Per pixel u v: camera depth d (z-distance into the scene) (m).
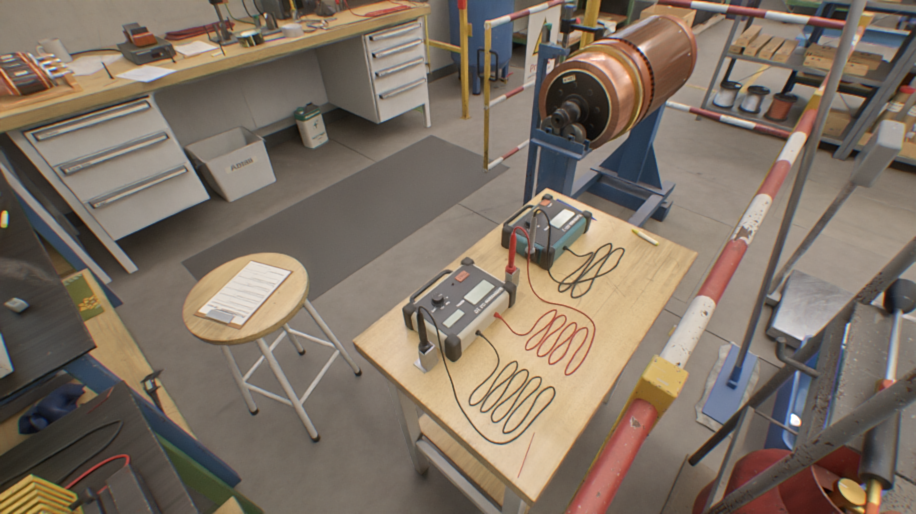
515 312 0.873
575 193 2.256
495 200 2.476
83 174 1.714
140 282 2.003
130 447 0.682
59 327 0.808
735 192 2.508
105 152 1.726
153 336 1.763
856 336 0.689
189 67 1.801
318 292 1.935
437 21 3.647
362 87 2.709
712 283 0.586
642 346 1.695
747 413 1.029
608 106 1.312
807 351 0.860
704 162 2.775
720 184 2.575
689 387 1.556
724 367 1.586
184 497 0.626
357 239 2.219
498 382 0.753
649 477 1.325
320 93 3.026
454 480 1.089
